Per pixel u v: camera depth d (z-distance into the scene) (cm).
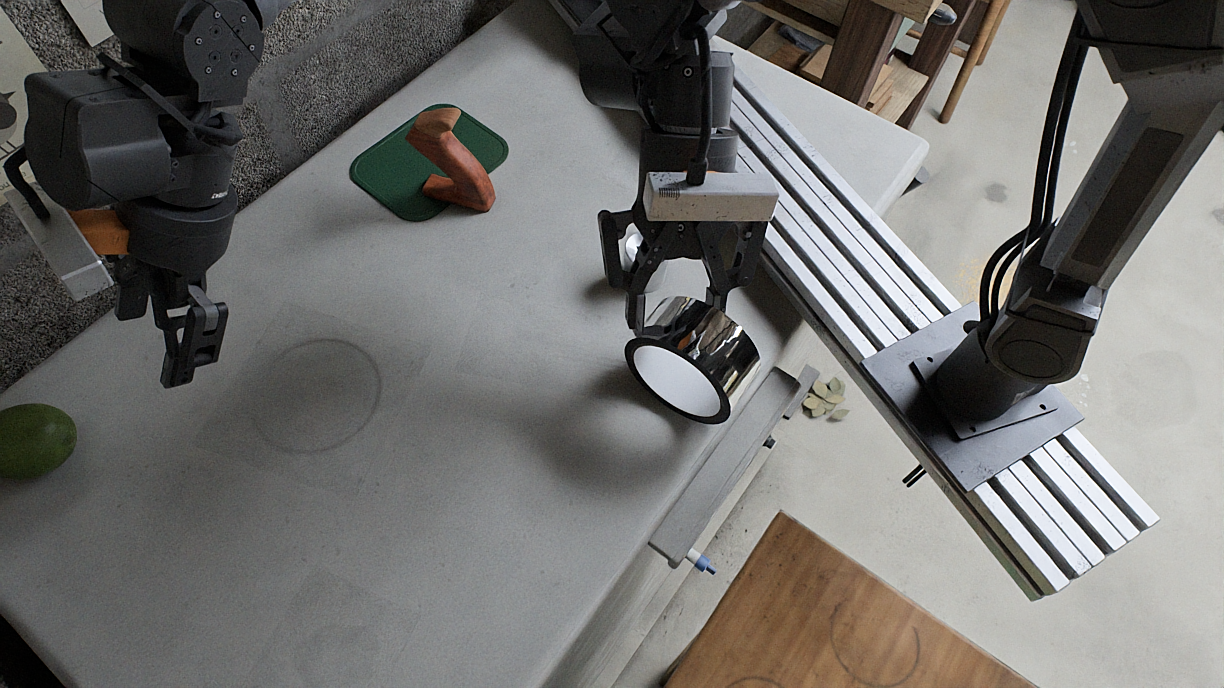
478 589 60.6
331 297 74.4
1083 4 34.9
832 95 91.0
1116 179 42.1
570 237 78.9
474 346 72.0
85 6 63.4
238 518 63.0
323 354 71.1
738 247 62.7
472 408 68.7
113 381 69.2
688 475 66.4
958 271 182.7
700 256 60.7
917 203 193.5
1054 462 63.1
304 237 78.0
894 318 70.0
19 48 61.3
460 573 61.2
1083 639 140.3
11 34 60.3
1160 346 173.4
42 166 44.6
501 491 64.8
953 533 149.9
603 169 83.9
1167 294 180.9
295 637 58.4
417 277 75.9
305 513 63.4
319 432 67.1
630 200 81.7
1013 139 206.1
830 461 157.0
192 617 59.0
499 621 59.4
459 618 59.4
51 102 42.0
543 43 94.3
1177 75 35.3
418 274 76.0
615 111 88.5
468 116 87.3
